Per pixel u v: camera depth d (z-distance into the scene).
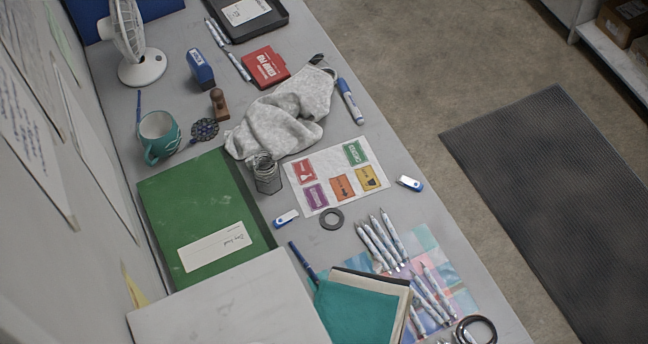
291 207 1.344
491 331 1.168
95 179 0.966
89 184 0.888
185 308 0.724
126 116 1.512
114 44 1.649
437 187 2.227
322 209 1.333
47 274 0.489
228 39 1.607
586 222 2.100
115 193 1.126
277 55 1.557
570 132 2.300
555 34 2.575
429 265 1.248
